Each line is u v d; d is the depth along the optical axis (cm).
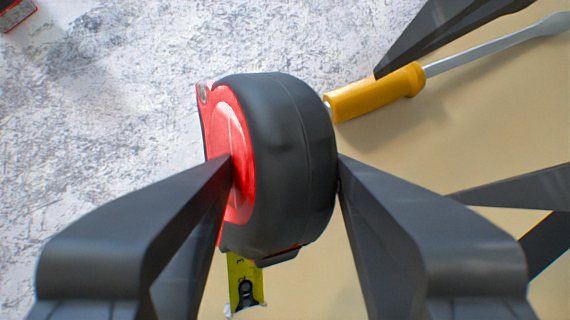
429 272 7.1
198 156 25.9
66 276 7.0
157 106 26.3
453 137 27.5
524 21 29.2
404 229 8.0
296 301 25.1
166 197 9.6
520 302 7.1
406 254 7.9
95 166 25.4
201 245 11.5
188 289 10.6
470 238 7.5
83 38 26.7
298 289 25.2
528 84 28.4
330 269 25.5
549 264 26.4
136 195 9.6
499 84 28.3
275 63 27.2
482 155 27.4
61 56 26.4
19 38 26.4
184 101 26.4
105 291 7.0
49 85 26.1
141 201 9.3
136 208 8.9
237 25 27.5
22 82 26.0
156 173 25.6
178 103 26.4
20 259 24.2
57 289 7.0
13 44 26.4
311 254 25.6
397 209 8.9
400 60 14.4
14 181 25.0
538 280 26.2
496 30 29.0
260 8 27.8
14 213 24.6
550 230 26.8
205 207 11.0
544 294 26.1
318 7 28.1
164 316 10.1
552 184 11.4
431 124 27.5
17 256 24.3
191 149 26.0
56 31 26.7
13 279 24.0
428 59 28.3
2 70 26.0
